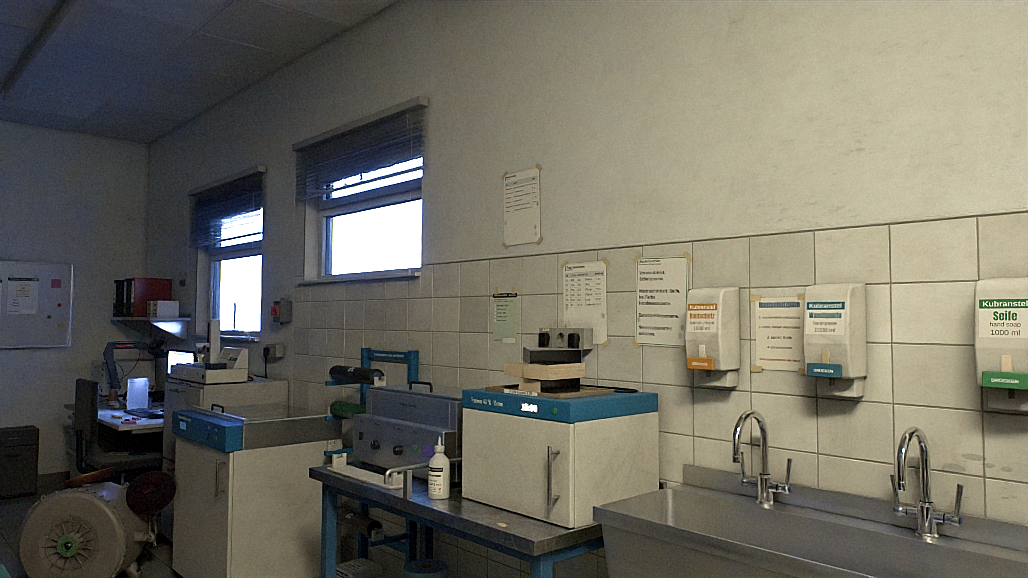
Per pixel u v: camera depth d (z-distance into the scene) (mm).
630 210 2532
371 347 3737
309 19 3896
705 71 2329
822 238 2027
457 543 3163
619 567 1968
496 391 2380
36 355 6032
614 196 2587
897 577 1749
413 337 3465
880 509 1874
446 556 3214
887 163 1909
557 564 2723
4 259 5907
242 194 5050
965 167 1774
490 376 3043
